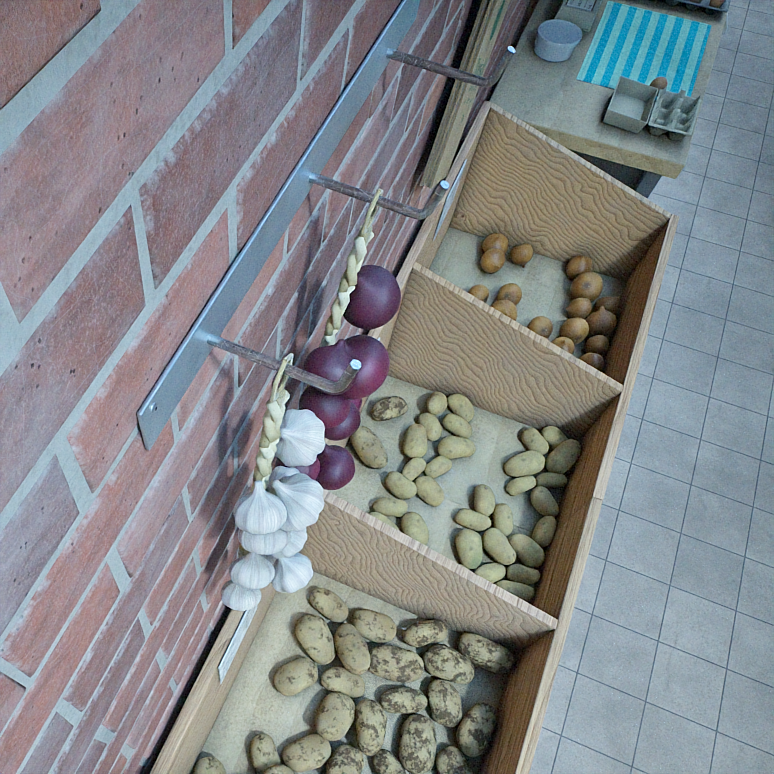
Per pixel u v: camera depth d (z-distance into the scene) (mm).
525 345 1388
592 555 2032
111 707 665
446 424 1559
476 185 1734
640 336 1443
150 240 352
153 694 823
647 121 1604
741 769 1770
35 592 396
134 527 506
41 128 243
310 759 1221
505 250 1781
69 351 322
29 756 502
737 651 1905
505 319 1363
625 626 1937
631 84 1671
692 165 2776
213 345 480
